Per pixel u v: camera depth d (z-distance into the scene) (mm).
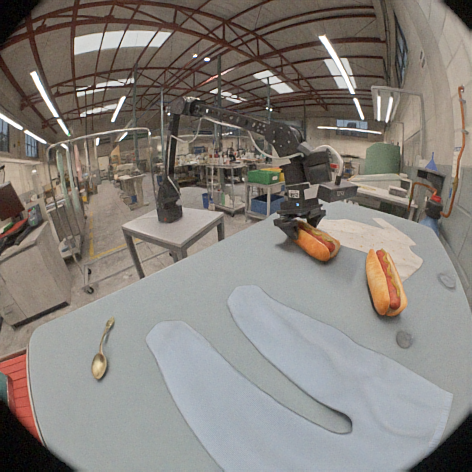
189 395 113
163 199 726
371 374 107
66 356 102
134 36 2283
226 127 15647
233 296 257
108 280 1401
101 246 2021
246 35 3465
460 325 81
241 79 7266
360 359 132
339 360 137
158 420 79
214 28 2983
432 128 624
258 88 8058
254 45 4208
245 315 222
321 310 222
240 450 57
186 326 203
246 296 256
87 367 105
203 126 15263
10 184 458
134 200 4023
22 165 2169
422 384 55
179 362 151
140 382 117
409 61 663
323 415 83
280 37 3525
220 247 404
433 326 120
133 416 73
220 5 1909
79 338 140
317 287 269
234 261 352
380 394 78
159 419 80
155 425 72
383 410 58
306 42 3516
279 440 65
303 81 6610
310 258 350
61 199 1680
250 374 144
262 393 120
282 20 2560
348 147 9015
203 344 179
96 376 98
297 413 93
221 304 247
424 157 890
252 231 478
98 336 157
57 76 1787
